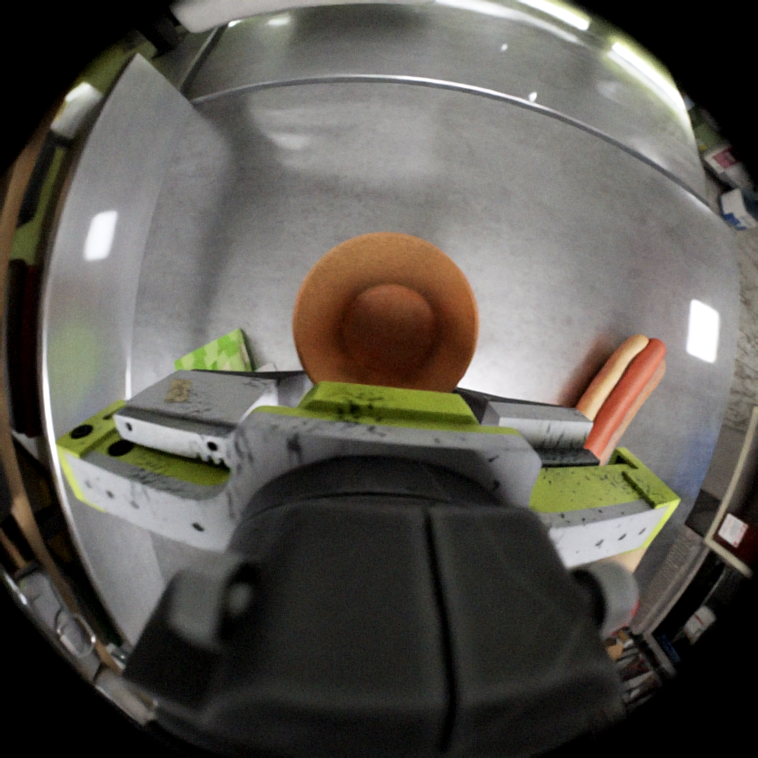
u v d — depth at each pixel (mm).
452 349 129
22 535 134
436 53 158
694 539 718
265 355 214
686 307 171
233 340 211
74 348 159
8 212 89
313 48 166
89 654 138
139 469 52
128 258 198
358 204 192
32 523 144
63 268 131
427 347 174
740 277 771
